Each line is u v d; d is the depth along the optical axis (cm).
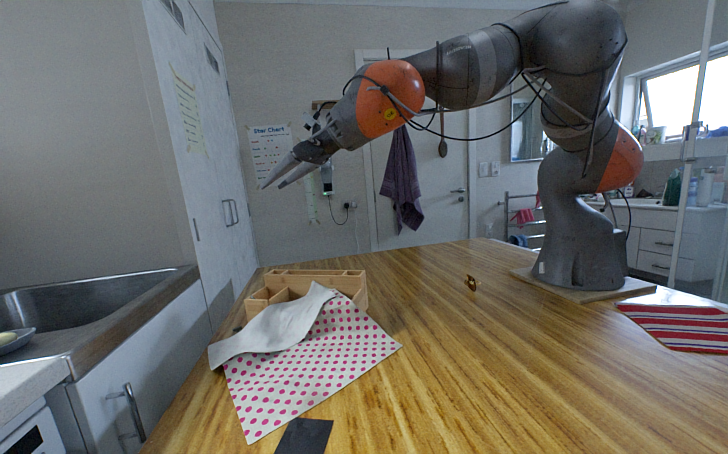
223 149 149.6
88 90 84.1
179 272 89.5
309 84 188.5
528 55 57.0
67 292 89.8
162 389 69.4
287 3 177.2
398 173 201.9
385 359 59.0
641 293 77.4
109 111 86.1
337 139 56.3
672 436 37.5
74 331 53.6
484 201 231.0
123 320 58.7
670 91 220.2
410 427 42.4
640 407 42.2
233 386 54.7
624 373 49.2
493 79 51.8
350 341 66.5
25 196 85.7
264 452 40.5
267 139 189.3
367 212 212.7
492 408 44.4
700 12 185.3
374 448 39.6
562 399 44.9
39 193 86.3
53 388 45.8
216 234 122.4
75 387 46.3
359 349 63.1
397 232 221.0
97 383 50.5
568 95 56.9
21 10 77.9
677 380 46.6
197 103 119.3
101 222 91.0
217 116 146.2
